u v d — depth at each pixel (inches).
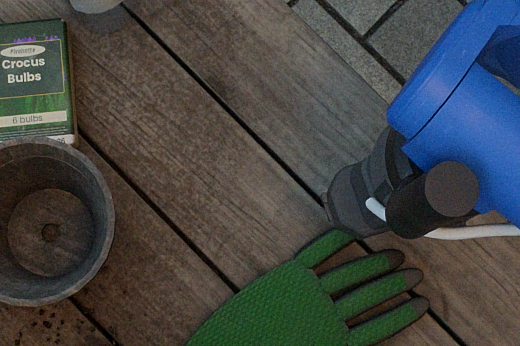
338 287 42.15
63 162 40.27
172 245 43.04
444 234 34.90
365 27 80.68
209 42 43.95
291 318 41.75
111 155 43.45
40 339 42.63
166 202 43.24
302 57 43.88
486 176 31.63
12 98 42.55
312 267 42.39
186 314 42.74
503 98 31.62
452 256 43.01
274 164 43.41
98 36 43.98
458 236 34.67
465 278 42.91
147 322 42.70
